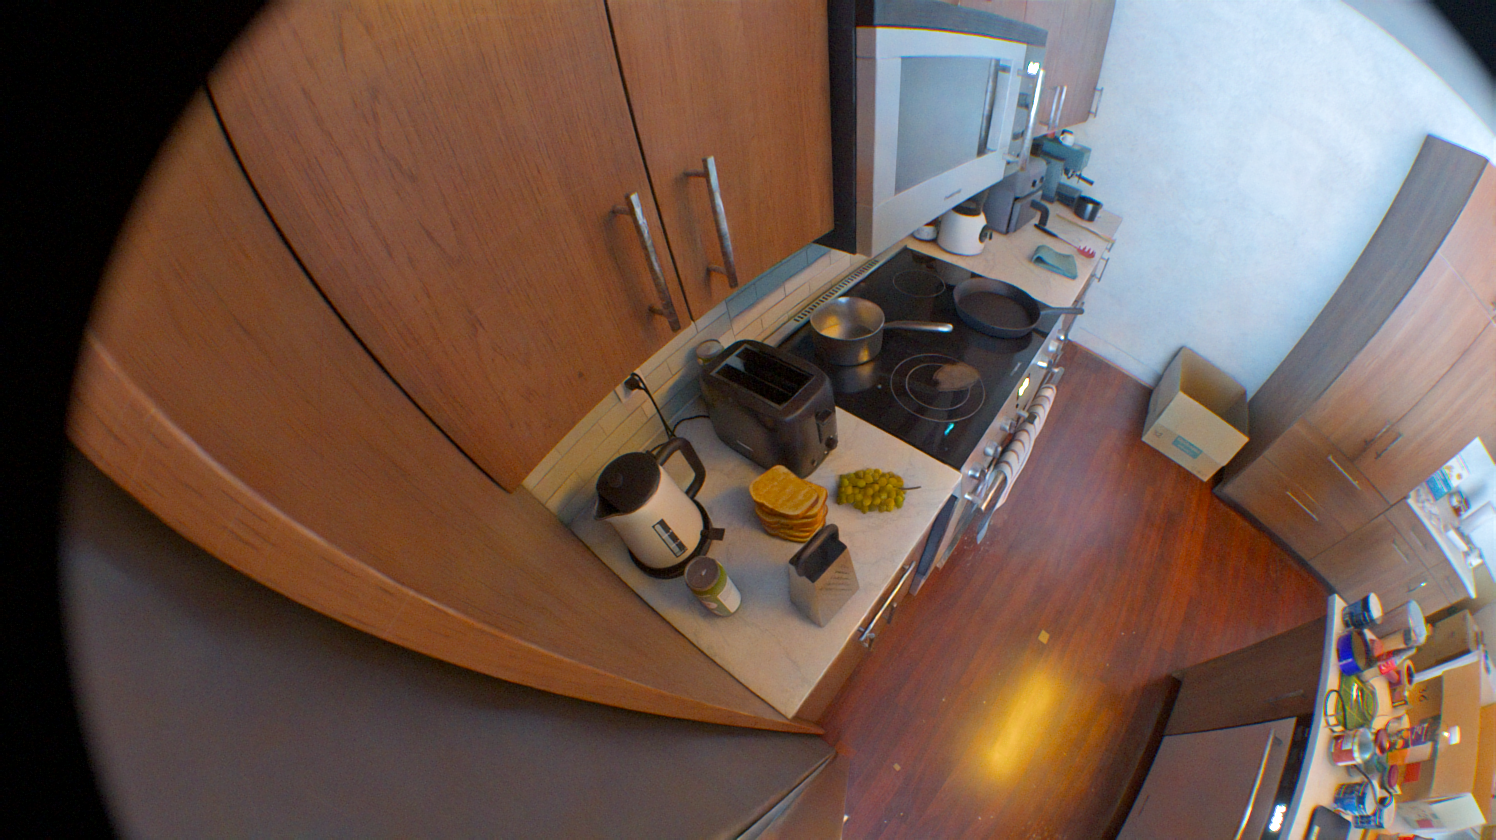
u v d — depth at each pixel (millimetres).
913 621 1714
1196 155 1105
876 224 565
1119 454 2065
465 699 102
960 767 1471
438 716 82
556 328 340
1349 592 1507
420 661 93
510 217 231
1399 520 1041
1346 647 663
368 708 58
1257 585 1731
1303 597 1685
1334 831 486
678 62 235
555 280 308
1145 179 1379
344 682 55
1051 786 1419
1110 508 1925
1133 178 1415
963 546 1848
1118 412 2193
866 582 819
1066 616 1708
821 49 325
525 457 387
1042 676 1606
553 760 118
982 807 1402
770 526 804
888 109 407
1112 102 1148
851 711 1569
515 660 109
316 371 77
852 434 965
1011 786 1430
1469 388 450
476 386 296
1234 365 1787
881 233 591
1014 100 613
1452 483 788
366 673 65
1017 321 1139
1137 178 1401
